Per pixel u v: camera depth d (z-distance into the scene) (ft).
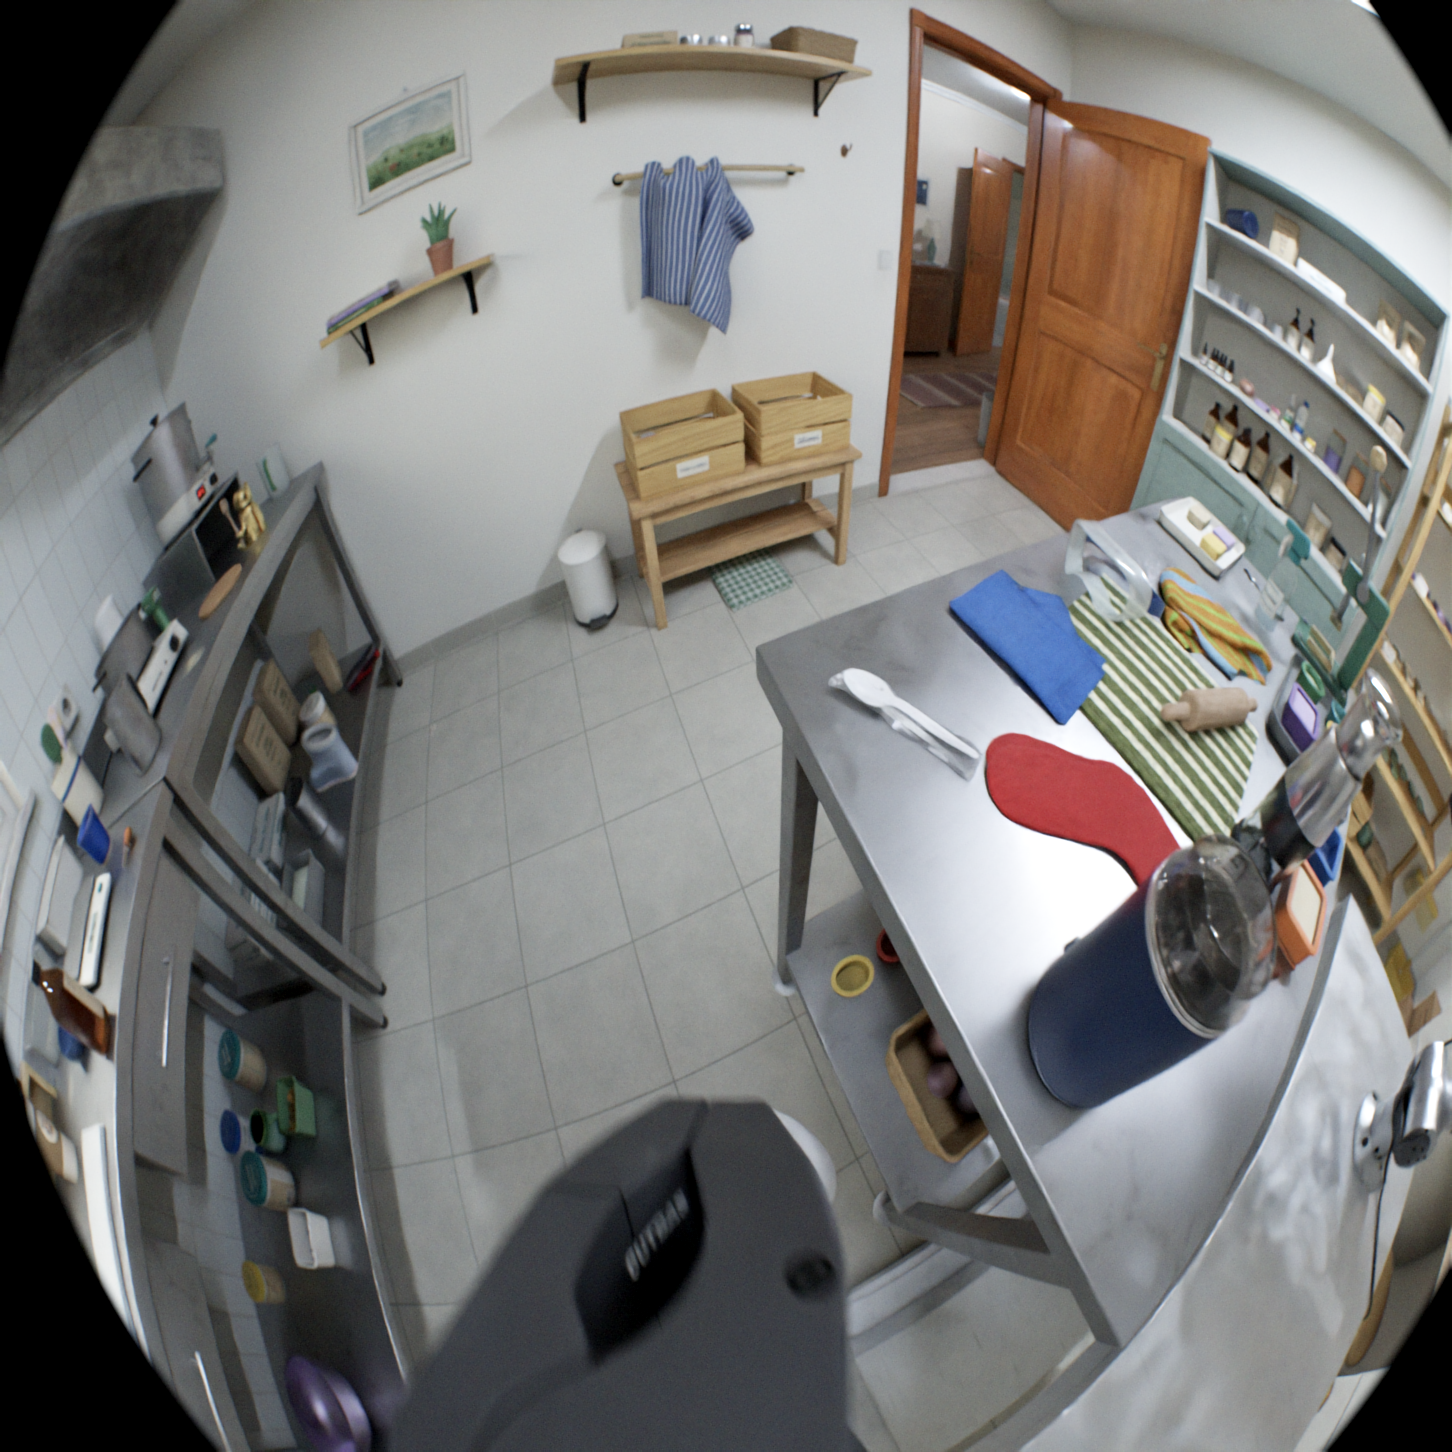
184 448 1.803
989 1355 1.436
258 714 3.420
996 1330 1.534
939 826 1.307
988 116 10.433
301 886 2.968
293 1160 1.665
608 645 6.075
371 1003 3.014
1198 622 1.810
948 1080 2.464
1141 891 0.684
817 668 1.662
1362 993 0.729
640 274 4.669
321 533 4.179
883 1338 1.651
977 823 1.307
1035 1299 1.601
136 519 1.542
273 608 4.133
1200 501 4.926
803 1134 0.830
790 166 4.303
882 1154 2.393
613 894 4.174
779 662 1.679
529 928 3.925
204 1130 1.164
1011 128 10.857
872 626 1.789
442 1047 3.166
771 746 5.157
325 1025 2.443
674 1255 0.261
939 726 1.492
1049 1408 0.445
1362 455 2.445
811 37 3.021
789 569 6.974
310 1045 2.298
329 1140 1.909
